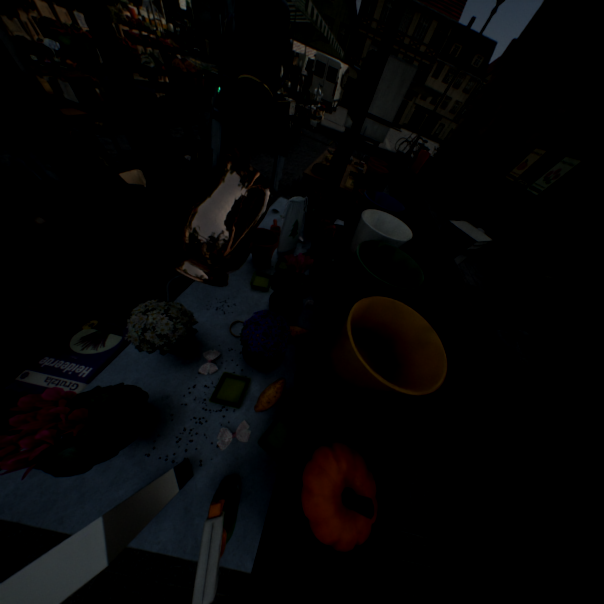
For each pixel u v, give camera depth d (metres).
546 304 2.603
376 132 7.653
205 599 0.205
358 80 0.944
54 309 1.091
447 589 0.954
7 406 0.923
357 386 0.231
